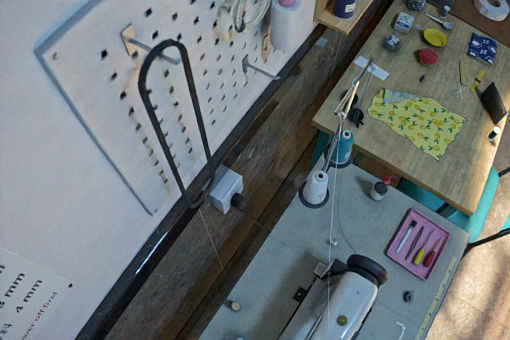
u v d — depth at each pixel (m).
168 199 0.807
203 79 0.630
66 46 0.343
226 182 0.969
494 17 1.539
